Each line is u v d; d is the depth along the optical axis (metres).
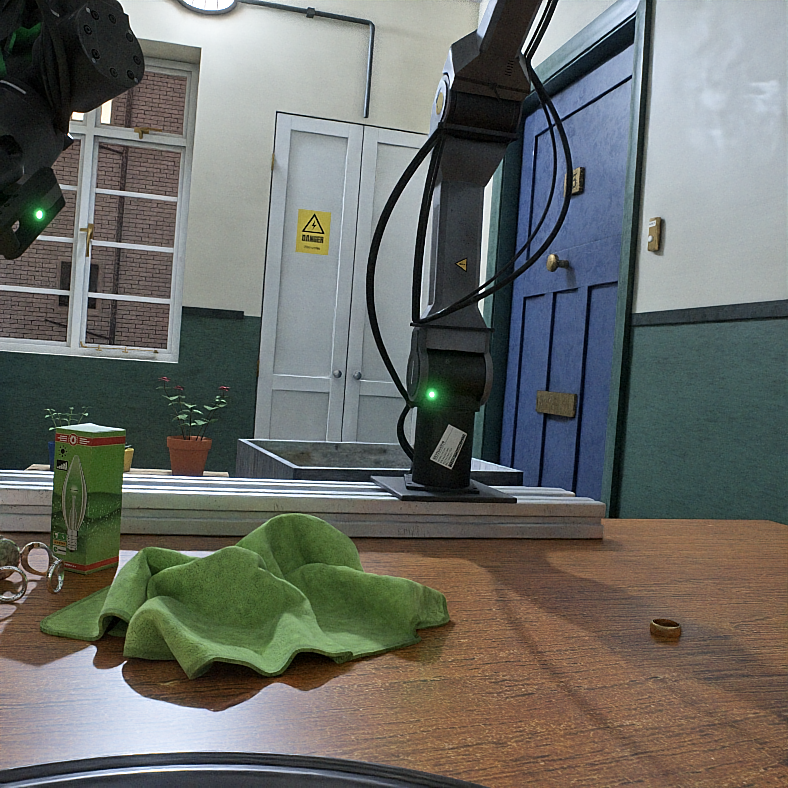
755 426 1.453
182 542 0.695
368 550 0.720
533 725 0.375
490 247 2.812
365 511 0.769
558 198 2.493
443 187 0.828
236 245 2.928
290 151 2.973
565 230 2.432
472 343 0.828
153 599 0.453
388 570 0.653
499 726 0.372
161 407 2.886
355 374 3.037
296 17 2.944
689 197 1.697
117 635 0.448
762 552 0.831
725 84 1.592
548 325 2.485
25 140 0.480
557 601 0.595
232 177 2.912
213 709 0.367
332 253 3.034
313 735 0.349
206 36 2.862
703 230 1.642
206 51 2.865
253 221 2.940
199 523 0.723
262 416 2.986
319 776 0.287
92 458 0.567
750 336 1.482
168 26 2.825
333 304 3.045
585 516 0.839
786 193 1.406
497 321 2.786
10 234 0.436
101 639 0.445
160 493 0.713
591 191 2.282
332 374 3.048
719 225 1.591
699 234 1.655
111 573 0.580
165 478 0.802
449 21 3.101
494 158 0.823
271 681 0.406
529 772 0.329
